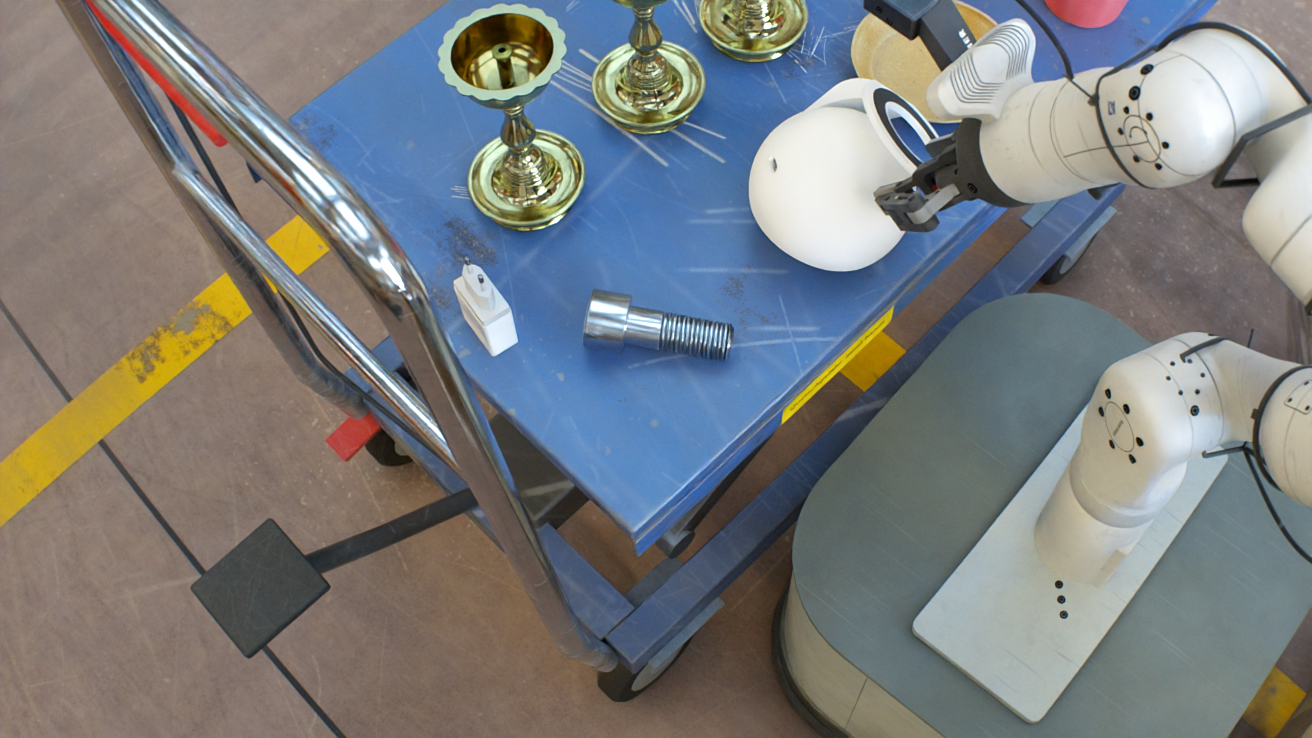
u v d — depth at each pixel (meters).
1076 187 0.797
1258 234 0.657
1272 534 1.241
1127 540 1.124
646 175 1.123
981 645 1.197
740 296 1.065
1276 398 0.820
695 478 0.998
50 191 1.874
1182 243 1.753
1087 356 1.342
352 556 1.230
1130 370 0.963
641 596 1.394
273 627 1.132
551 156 1.109
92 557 1.598
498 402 1.030
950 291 1.730
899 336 1.702
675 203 1.108
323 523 1.612
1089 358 1.341
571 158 1.108
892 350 1.692
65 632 1.552
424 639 1.539
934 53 0.838
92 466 1.658
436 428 0.900
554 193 1.093
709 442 1.007
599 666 1.302
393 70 1.190
